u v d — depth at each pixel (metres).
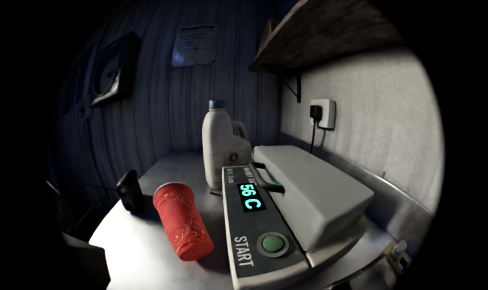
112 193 0.584
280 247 0.079
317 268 0.068
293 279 0.063
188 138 0.601
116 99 0.400
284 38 0.195
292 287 0.080
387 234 0.087
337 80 0.244
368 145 0.187
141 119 0.513
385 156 0.140
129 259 0.077
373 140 0.171
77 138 0.343
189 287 0.076
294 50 0.246
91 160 0.458
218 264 0.119
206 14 0.366
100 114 0.400
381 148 0.150
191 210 0.152
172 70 0.470
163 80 0.477
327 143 0.333
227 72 0.534
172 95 0.517
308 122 0.421
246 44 0.491
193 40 0.424
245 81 0.565
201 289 0.078
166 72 0.465
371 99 0.156
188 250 0.100
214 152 0.265
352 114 0.224
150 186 0.278
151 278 0.068
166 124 0.553
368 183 0.176
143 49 0.364
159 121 0.543
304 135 0.455
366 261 0.069
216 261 0.123
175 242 0.105
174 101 0.530
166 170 0.382
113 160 0.526
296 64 0.343
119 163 0.545
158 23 0.310
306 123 0.434
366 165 0.194
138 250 0.101
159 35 0.358
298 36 0.174
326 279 0.076
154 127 0.546
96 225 0.543
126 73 0.340
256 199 0.152
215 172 0.279
